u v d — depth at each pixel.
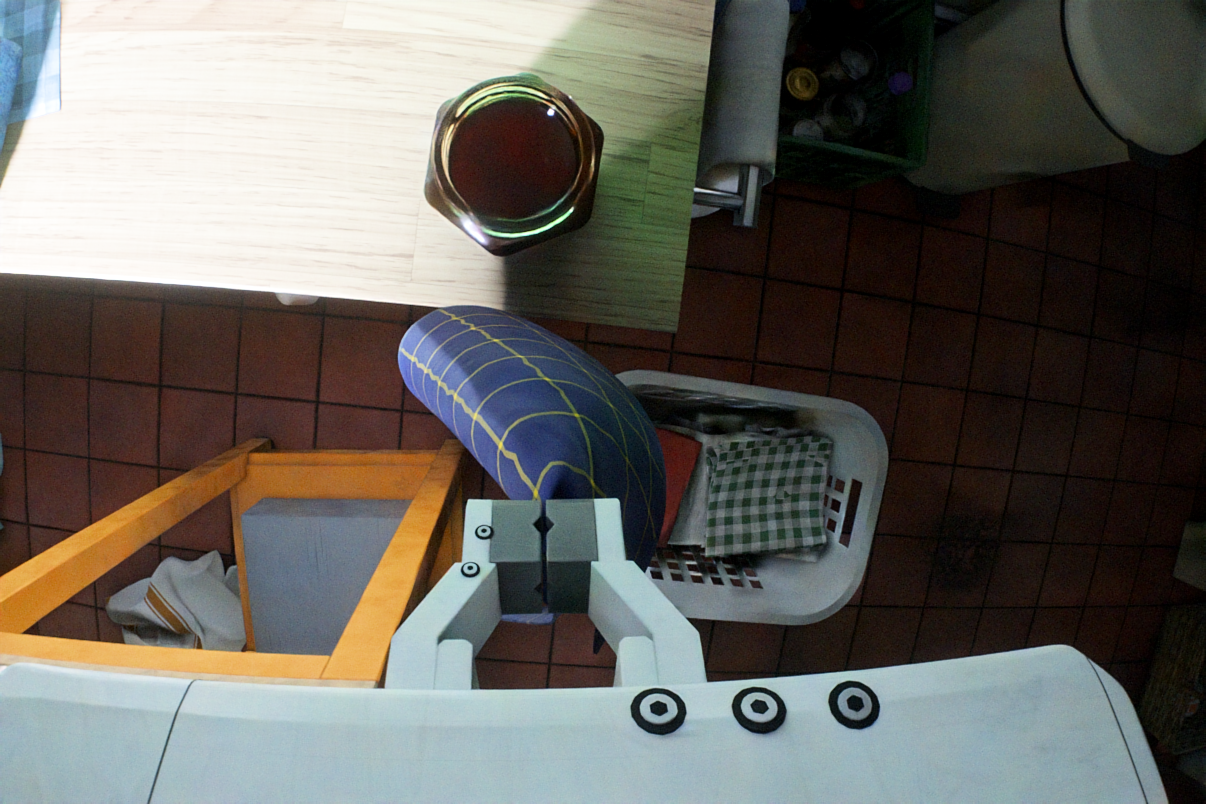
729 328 1.306
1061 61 0.754
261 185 0.341
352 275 0.353
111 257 0.336
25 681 0.096
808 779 0.096
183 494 0.870
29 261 0.330
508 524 0.140
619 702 0.105
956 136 1.041
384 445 1.270
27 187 0.324
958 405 1.380
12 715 0.091
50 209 0.327
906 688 0.107
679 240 0.369
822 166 1.142
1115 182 1.350
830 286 1.315
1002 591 1.461
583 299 0.368
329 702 0.101
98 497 1.221
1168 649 1.515
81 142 0.324
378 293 0.356
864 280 1.320
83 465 1.209
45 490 1.206
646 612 0.126
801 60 1.188
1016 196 1.329
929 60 1.000
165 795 0.087
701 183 0.652
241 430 1.236
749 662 1.414
